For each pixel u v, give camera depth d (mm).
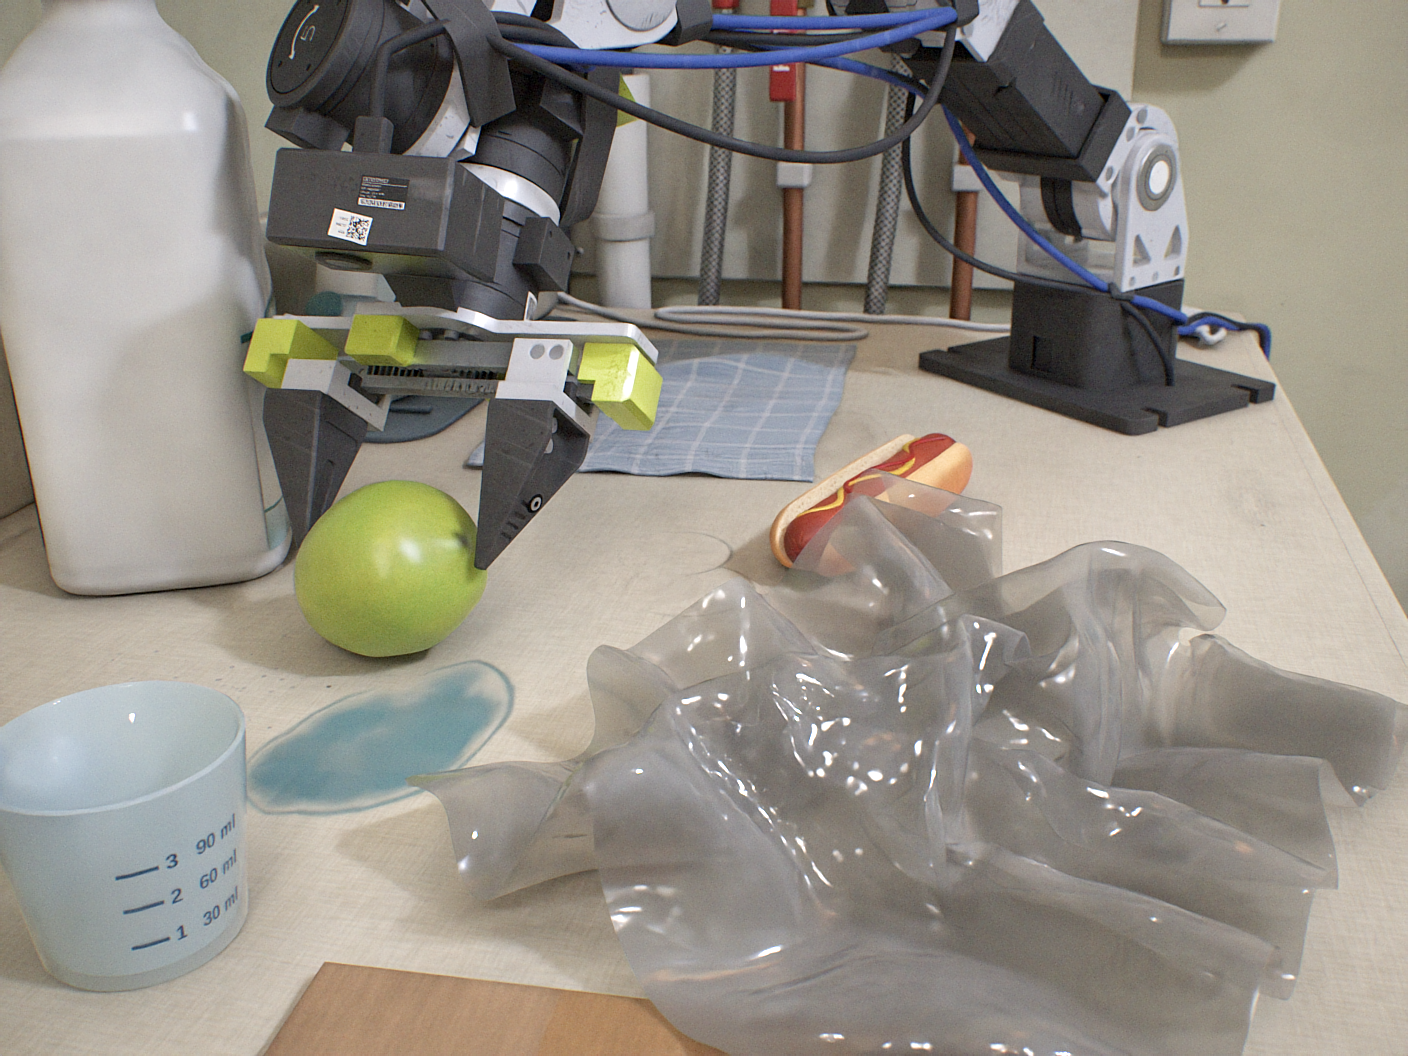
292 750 463
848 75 1030
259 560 588
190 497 567
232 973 361
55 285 526
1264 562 602
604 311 1042
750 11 1029
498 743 467
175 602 576
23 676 516
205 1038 339
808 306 1117
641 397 515
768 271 1099
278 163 467
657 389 528
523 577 595
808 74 1036
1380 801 429
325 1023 335
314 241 463
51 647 538
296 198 465
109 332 537
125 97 515
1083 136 744
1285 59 972
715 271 1068
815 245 1083
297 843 414
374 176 458
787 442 756
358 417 551
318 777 447
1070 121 733
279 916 382
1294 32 965
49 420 546
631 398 507
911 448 649
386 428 781
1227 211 1018
